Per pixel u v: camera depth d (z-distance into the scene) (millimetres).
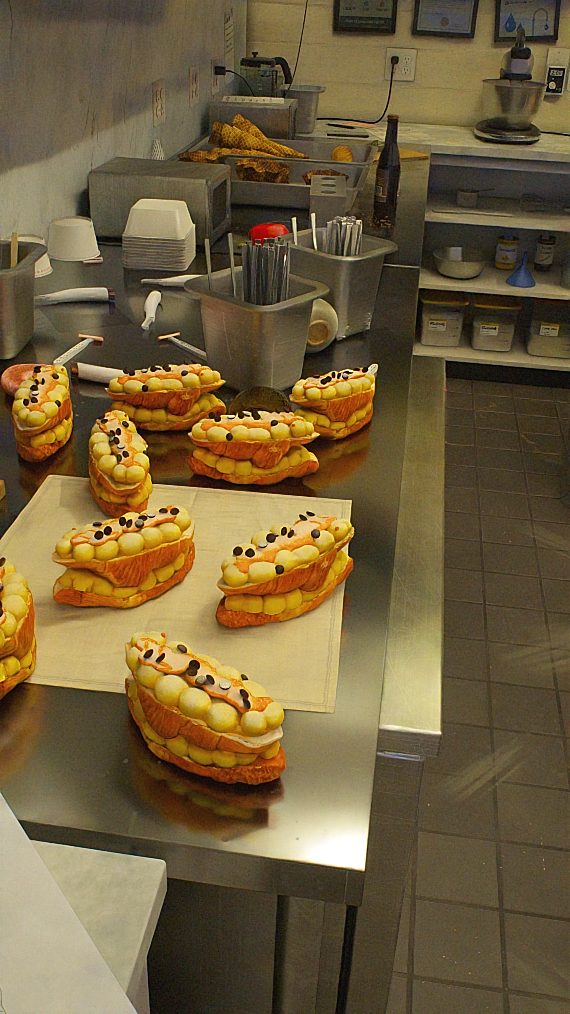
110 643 877
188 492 1127
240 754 717
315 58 3728
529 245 3931
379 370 1486
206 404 1263
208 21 3082
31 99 1787
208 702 716
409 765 901
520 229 3905
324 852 682
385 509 1111
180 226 1880
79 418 1295
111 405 1335
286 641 890
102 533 880
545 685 2247
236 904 1037
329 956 1058
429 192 3886
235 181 2367
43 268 1629
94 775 738
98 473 1051
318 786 736
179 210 1885
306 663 863
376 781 917
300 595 907
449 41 3629
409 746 885
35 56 1784
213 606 932
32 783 728
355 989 1082
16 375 1349
